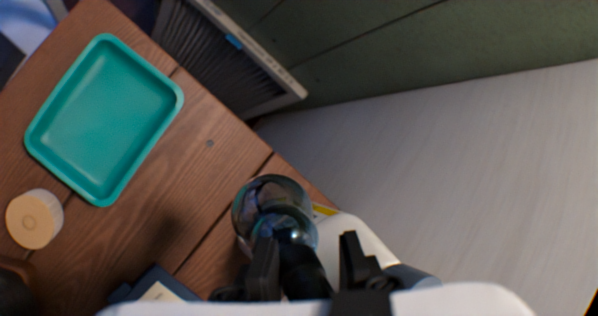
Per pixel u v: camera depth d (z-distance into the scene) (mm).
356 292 65
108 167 346
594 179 153
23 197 279
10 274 253
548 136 225
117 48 339
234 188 388
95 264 339
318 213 295
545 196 195
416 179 366
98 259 341
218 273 378
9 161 316
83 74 338
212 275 376
